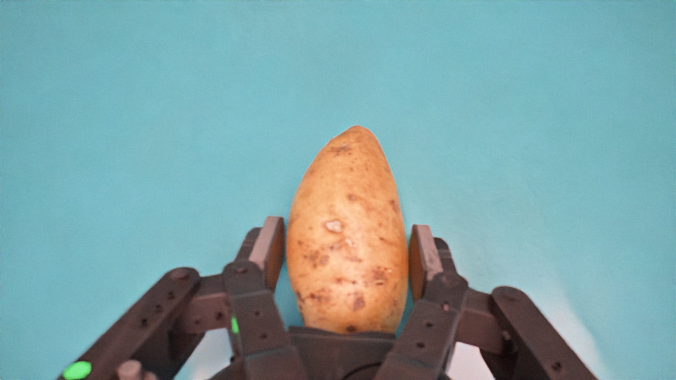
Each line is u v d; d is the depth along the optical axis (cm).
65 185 24.0
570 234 22.2
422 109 24.4
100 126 24.9
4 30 27.0
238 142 24.3
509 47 25.4
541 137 23.7
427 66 25.2
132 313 12.9
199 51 26.1
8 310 22.1
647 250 21.8
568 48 25.2
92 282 22.4
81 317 21.9
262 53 25.8
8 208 23.7
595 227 22.2
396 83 25.0
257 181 23.6
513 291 14.3
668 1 25.9
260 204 23.2
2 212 23.6
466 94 24.6
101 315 21.9
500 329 14.3
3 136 24.9
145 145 24.4
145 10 27.0
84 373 10.8
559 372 11.5
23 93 25.7
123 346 11.7
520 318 13.4
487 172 23.2
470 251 22.1
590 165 23.2
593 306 21.2
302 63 25.6
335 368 11.5
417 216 22.7
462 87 24.7
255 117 24.7
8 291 22.4
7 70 26.2
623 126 23.7
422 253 16.7
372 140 20.6
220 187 23.6
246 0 27.0
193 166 24.0
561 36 25.4
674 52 24.9
